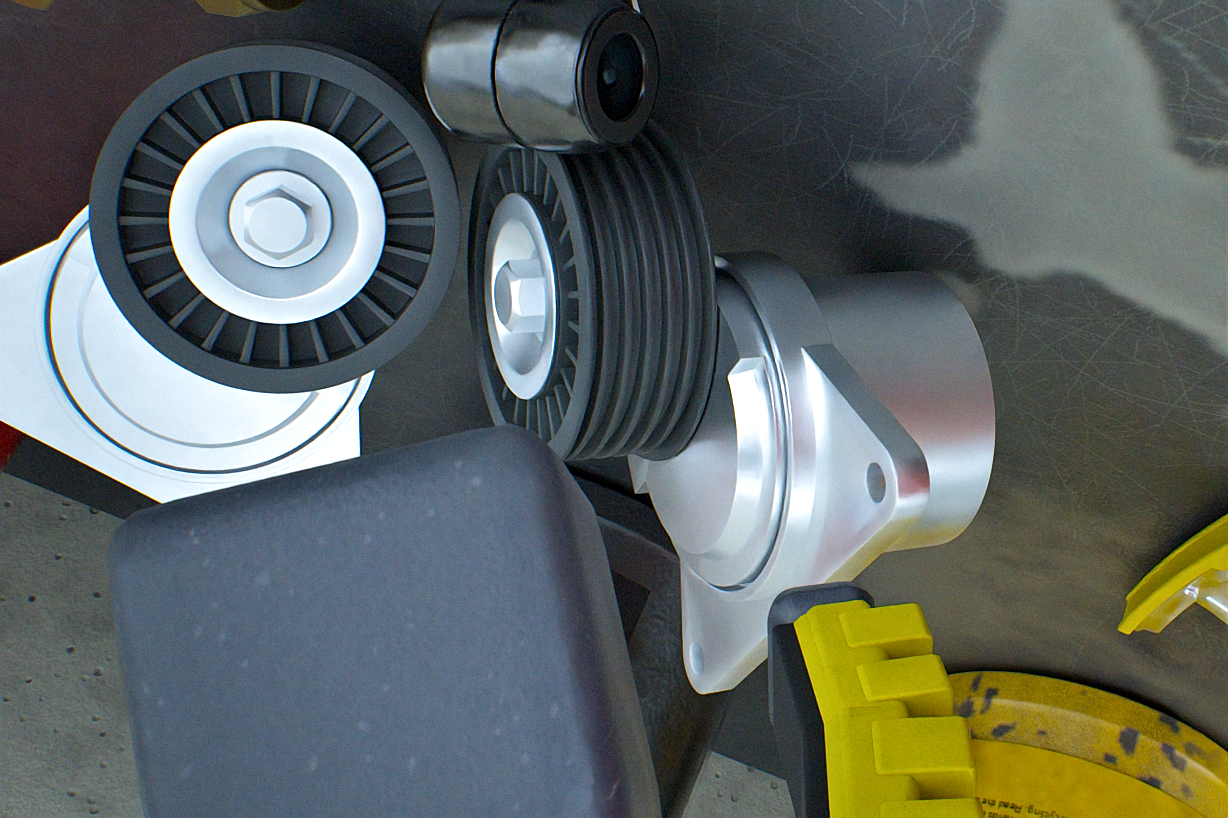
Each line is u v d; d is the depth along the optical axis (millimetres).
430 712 98
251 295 331
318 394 363
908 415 324
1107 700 475
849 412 299
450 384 451
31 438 561
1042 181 323
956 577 457
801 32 309
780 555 314
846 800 220
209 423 356
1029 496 413
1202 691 469
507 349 335
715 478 320
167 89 322
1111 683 480
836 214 348
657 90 302
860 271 361
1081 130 309
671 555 466
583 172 311
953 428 328
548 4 287
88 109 396
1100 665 473
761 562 319
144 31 365
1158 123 302
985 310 359
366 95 330
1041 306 353
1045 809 461
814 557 312
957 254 347
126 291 327
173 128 324
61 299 349
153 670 98
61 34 375
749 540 320
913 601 475
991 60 301
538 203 320
